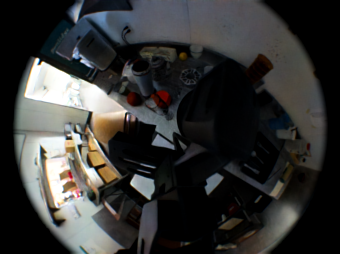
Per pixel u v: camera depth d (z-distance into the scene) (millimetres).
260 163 307
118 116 1116
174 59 441
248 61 209
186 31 245
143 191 451
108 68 471
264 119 304
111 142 62
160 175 70
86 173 797
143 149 69
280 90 155
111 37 382
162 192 57
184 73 385
